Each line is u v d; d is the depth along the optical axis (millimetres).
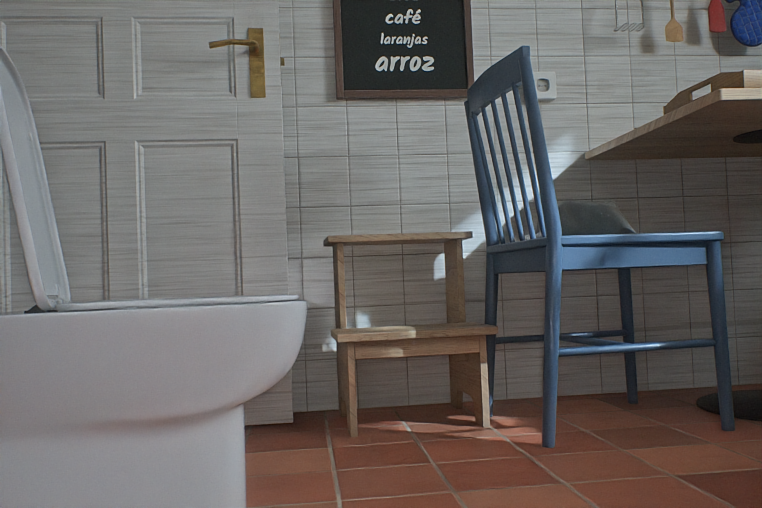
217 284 1876
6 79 1069
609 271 2192
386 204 2121
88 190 1849
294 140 2098
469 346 1757
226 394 1023
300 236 2088
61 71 1854
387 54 2124
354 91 2099
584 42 2215
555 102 2196
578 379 2166
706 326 2221
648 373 2193
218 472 1044
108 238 1841
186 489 1023
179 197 1875
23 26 1848
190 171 1881
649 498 1151
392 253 2117
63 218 1839
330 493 1251
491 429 1726
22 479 955
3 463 948
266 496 1249
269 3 1915
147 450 1010
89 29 1867
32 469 960
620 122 2217
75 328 938
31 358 931
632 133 1870
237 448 1072
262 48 1904
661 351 2200
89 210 1847
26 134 1165
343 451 1562
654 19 2245
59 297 1135
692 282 2222
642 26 2239
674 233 1594
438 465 1411
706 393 2103
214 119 1885
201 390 1007
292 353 1068
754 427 1631
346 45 2111
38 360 934
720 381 1613
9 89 1078
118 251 1842
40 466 963
